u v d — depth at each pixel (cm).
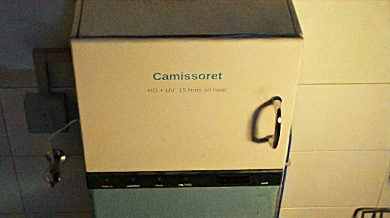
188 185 123.3
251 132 115.0
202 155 118.2
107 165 118.8
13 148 145.6
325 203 162.9
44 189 154.8
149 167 119.6
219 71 105.8
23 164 149.1
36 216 161.0
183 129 113.8
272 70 106.2
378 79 138.2
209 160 119.1
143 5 109.5
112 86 106.9
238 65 105.2
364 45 132.2
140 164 119.0
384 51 133.4
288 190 159.0
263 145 117.3
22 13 123.6
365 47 132.6
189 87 107.7
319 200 162.0
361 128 146.6
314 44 131.5
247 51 103.5
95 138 114.3
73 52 102.1
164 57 103.5
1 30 125.9
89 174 120.3
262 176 122.6
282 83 108.1
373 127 146.5
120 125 112.5
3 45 128.2
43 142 144.9
